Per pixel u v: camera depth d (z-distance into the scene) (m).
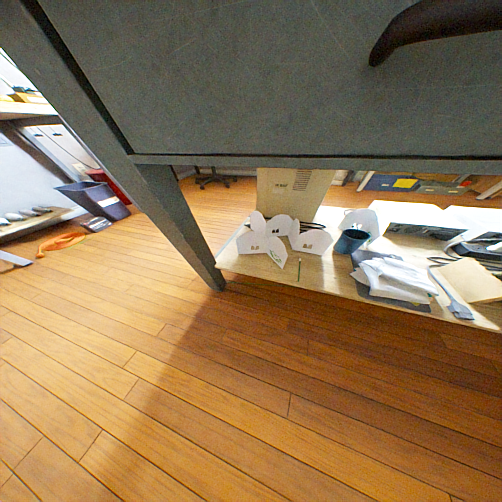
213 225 1.095
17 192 0.986
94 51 0.098
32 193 1.042
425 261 0.469
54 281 0.713
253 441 0.331
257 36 0.075
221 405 0.376
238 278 0.696
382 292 0.364
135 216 1.250
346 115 0.089
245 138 0.115
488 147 0.084
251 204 1.384
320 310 0.564
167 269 0.755
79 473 0.305
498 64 0.063
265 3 0.067
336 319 0.535
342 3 0.062
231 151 0.127
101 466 0.311
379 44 0.058
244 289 0.647
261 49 0.078
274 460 0.311
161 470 0.306
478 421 0.344
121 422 0.358
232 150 0.126
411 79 0.073
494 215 0.563
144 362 0.451
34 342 0.503
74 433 0.347
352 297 0.379
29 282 0.712
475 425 0.340
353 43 0.069
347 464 0.305
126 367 0.442
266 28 0.072
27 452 0.328
